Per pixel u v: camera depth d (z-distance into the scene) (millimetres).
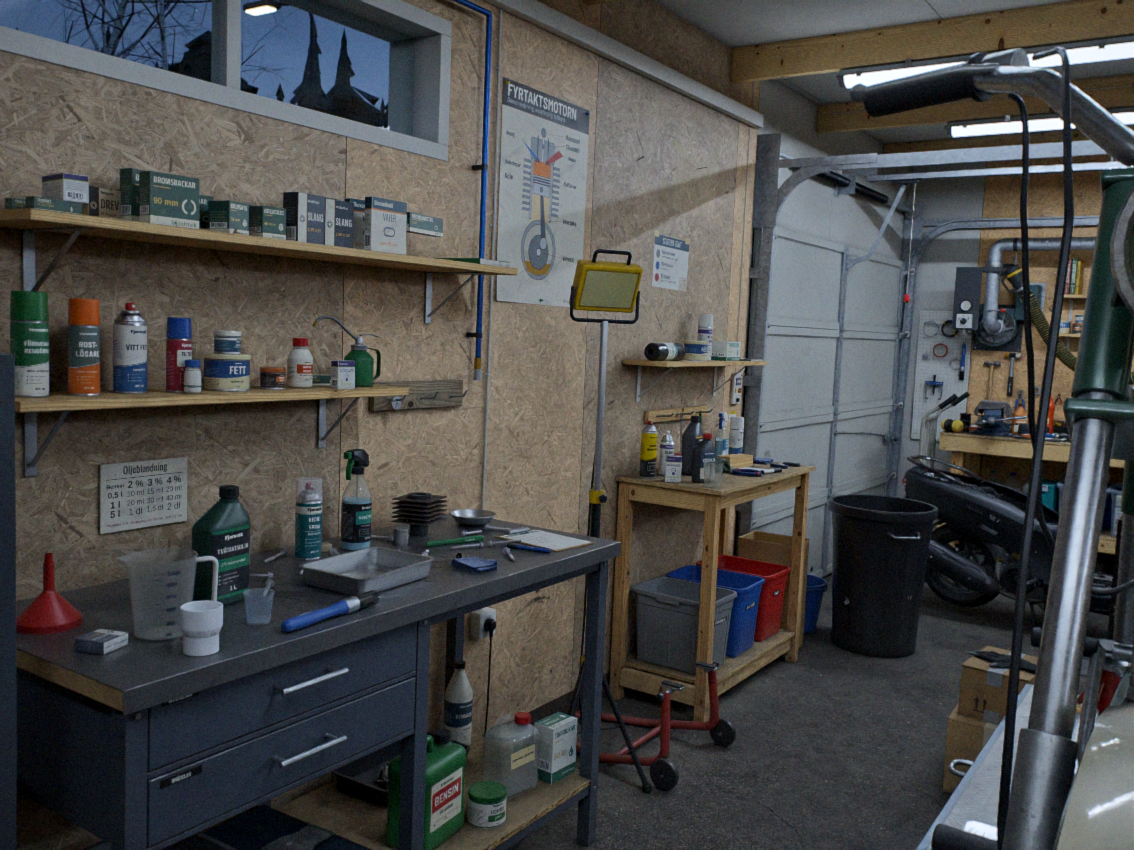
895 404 6954
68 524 2082
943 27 3921
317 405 2613
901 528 4549
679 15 4006
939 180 6840
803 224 5425
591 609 2787
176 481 2277
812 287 5527
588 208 3590
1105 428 645
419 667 2166
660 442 3976
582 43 3420
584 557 2637
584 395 3675
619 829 2946
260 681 1808
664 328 4137
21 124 1937
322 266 2587
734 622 4071
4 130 1912
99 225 1832
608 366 3797
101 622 1887
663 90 3961
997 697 3226
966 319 6407
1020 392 6620
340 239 2439
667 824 2988
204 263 2296
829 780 3334
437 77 2893
